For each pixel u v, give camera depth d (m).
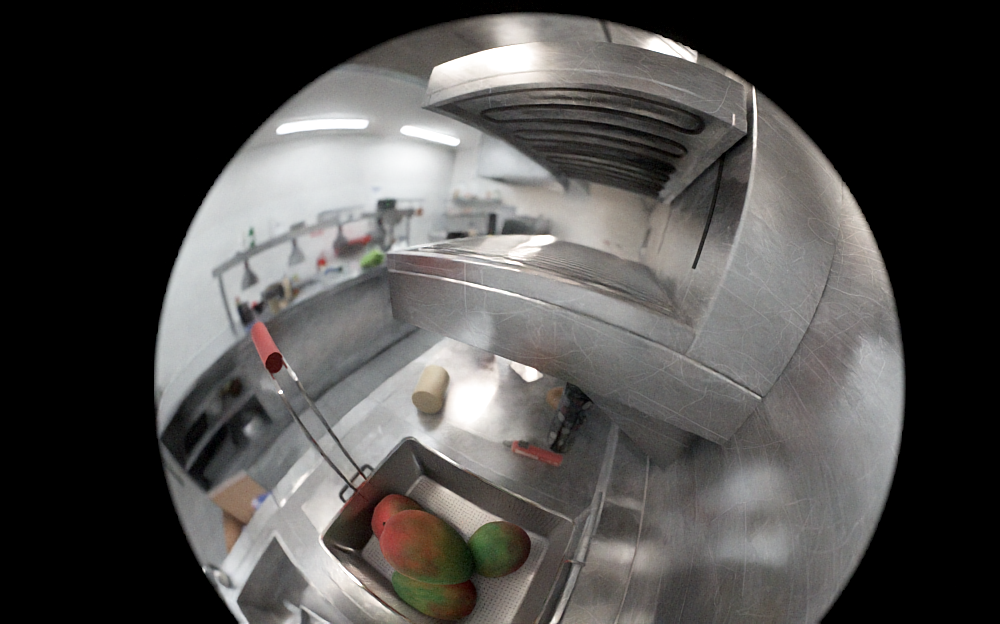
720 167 0.114
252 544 0.141
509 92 0.101
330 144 0.942
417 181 2.745
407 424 0.512
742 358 0.160
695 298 0.192
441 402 0.532
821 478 0.059
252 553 0.125
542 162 0.398
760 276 0.113
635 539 0.318
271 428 1.026
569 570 0.324
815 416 0.084
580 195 2.958
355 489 0.235
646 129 0.138
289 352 1.058
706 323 0.163
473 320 0.266
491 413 0.587
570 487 0.462
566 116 0.161
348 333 1.597
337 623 0.180
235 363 0.826
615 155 0.269
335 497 0.324
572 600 0.236
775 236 0.085
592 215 3.113
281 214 1.054
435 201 3.421
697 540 0.181
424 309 0.286
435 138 1.988
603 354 0.227
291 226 0.769
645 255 1.991
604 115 0.136
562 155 0.345
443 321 0.285
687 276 0.230
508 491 0.295
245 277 0.580
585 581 0.261
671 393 0.217
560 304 0.215
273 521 0.215
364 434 0.460
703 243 0.182
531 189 3.154
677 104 0.055
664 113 0.086
